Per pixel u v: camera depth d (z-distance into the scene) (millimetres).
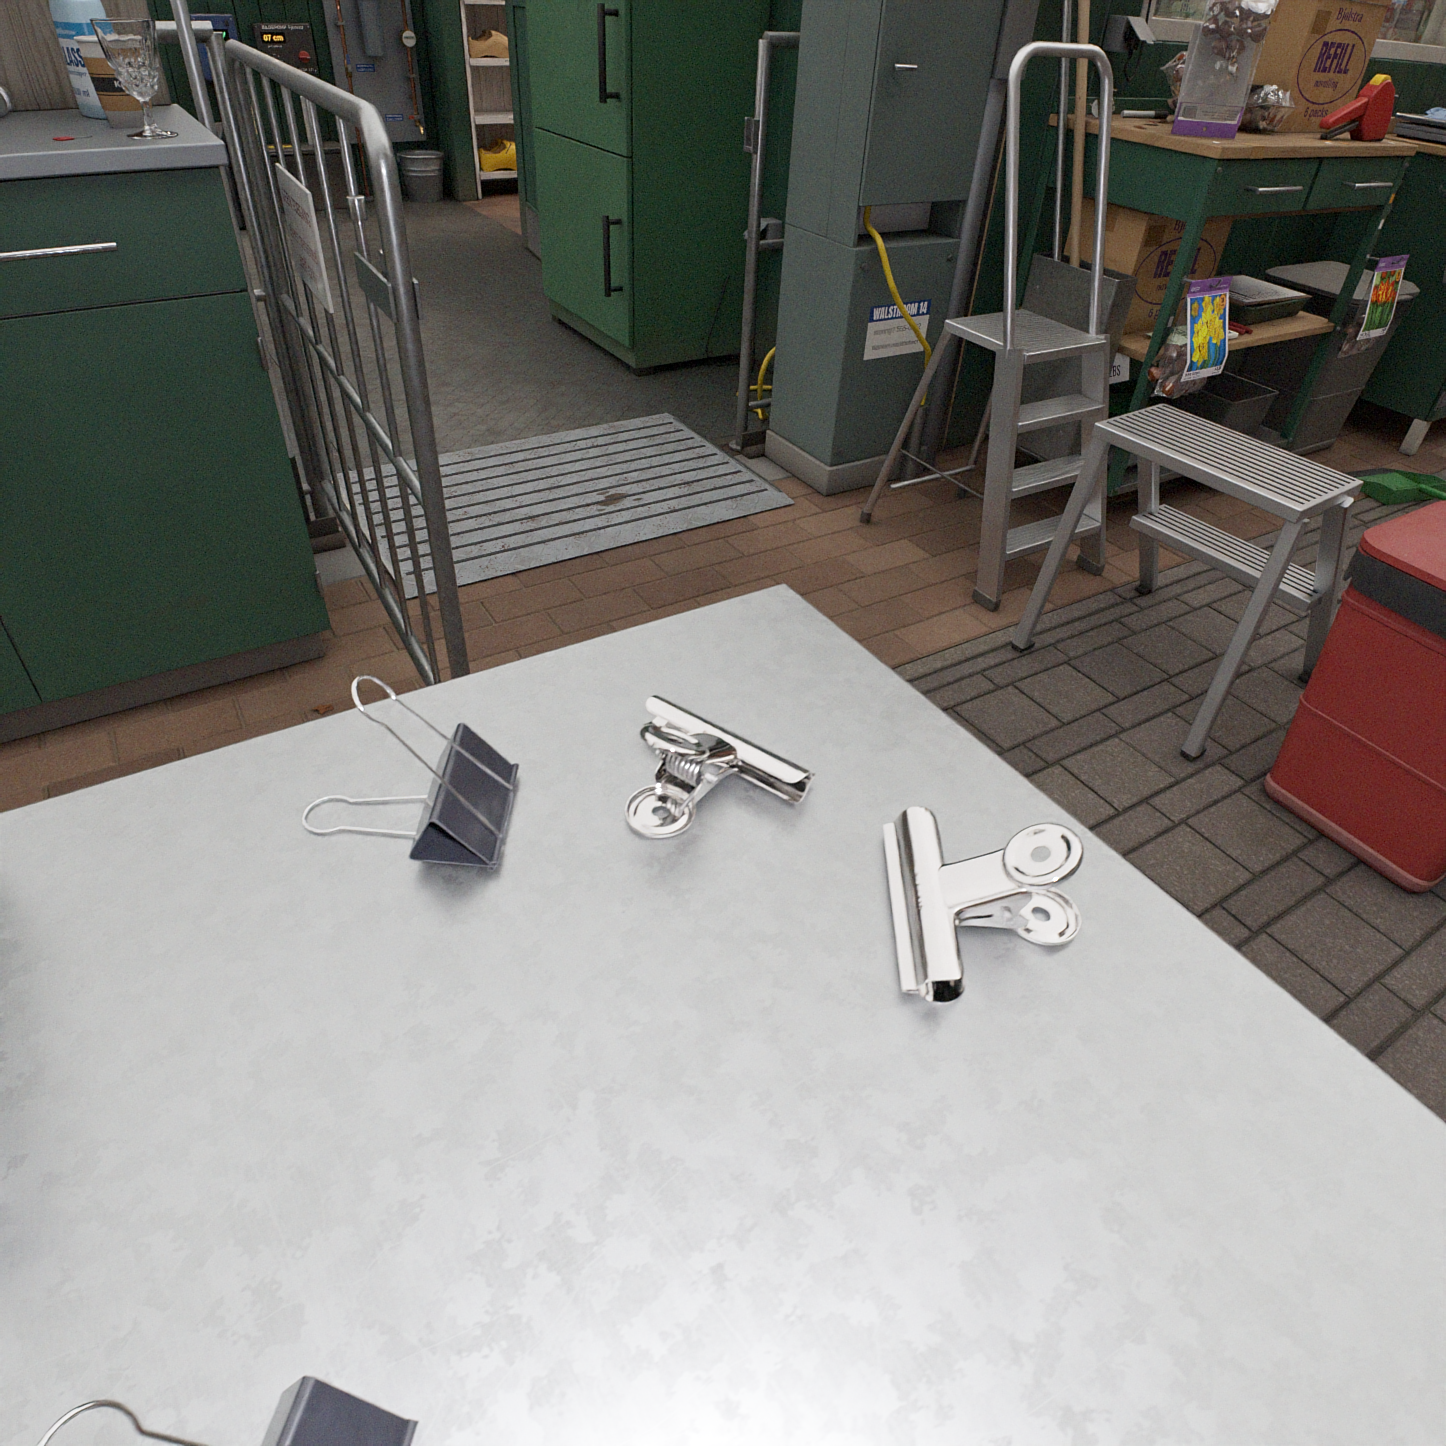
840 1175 248
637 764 371
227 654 1701
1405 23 3126
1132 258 2139
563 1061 270
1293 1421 207
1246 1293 229
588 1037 276
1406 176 2788
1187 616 2150
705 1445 200
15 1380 200
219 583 1621
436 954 296
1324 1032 289
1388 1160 257
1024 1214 242
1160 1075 275
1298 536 1486
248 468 1541
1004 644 2020
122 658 1601
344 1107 255
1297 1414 208
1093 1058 279
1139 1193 247
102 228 1259
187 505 1521
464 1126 253
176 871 316
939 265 2305
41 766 1571
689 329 3186
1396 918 1463
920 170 2120
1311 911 1466
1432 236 2781
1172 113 2330
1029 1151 255
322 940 298
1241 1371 215
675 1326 218
